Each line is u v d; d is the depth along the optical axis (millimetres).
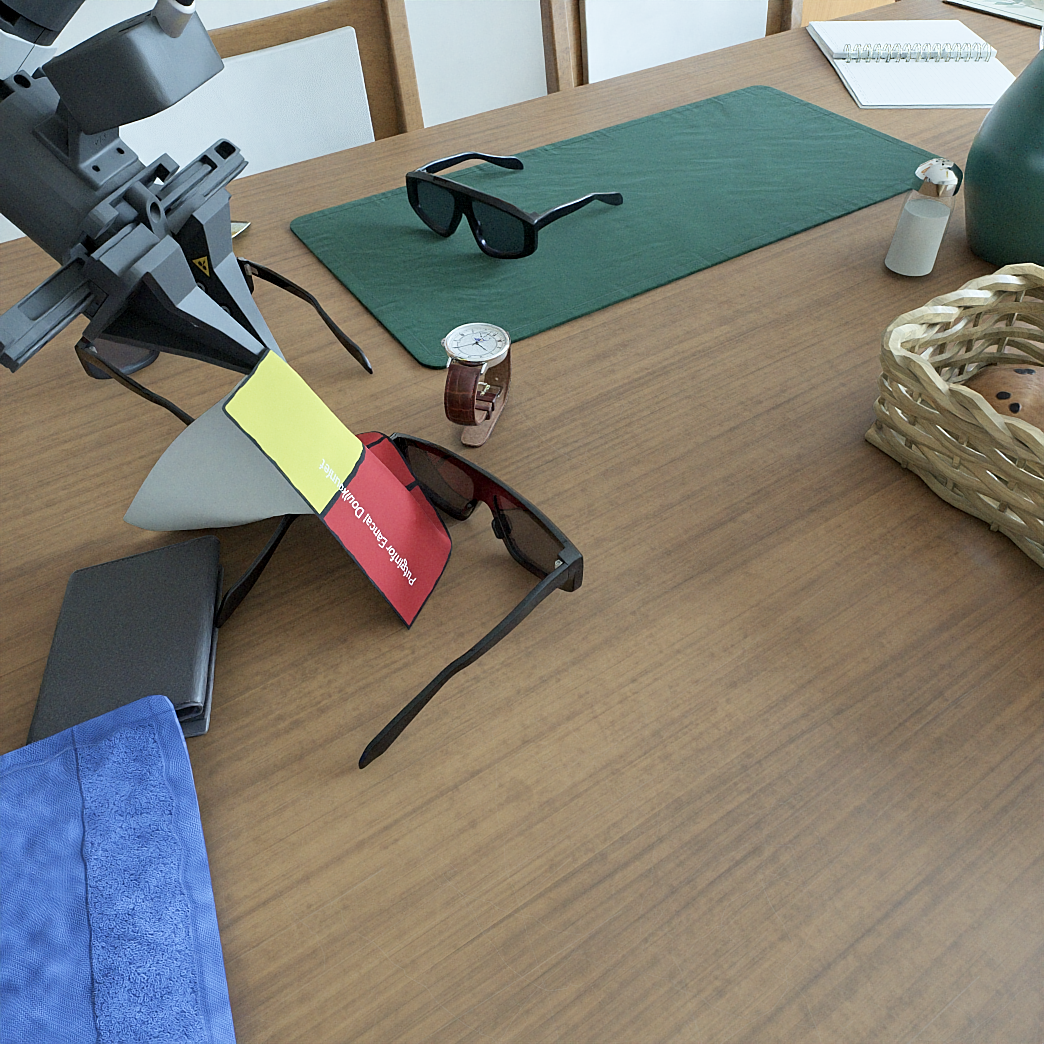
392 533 433
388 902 345
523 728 400
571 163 824
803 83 970
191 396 583
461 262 696
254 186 811
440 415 563
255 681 421
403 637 438
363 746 395
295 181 817
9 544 489
